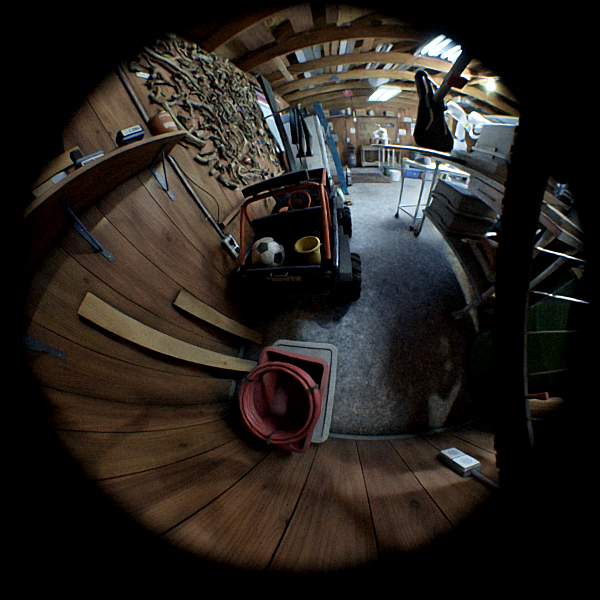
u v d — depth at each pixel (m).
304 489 0.152
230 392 0.857
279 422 0.479
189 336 0.619
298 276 0.693
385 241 1.370
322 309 1.140
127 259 0.298
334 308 1.115
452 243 0.664
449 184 0.514
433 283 0.934
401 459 0.224
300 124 1.065
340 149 3.496
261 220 0.756
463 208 0.478
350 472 0.223
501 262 0.074
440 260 1.019
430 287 0.927
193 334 0.647
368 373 0.766
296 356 0.520
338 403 0.707
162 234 0.451
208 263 0.768
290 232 0.813
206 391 0.649
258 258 0.717
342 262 0.760
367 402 0.655
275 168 1.510
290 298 1.290
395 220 1.540
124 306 0.290
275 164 1.482
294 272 0.670
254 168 1.011
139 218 0.316
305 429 0.298
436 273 0.969
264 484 0.156
